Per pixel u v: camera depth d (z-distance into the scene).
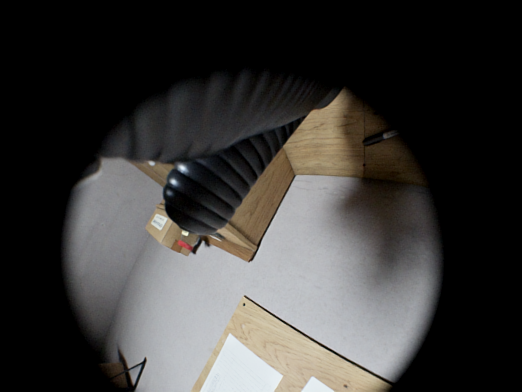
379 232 0.321
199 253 0.685
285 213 0.505
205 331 0.494
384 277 0.283
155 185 1.169
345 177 0.428
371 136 0.260
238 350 0.391
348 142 0.310
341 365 0.256
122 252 1.128
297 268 0.409
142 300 0.863
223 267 0.565
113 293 1.140
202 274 0.616
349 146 0.318
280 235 0.482
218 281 0.551
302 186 0.511
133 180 1.020
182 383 0.455
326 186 0.456
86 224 0.852
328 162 0.405
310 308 0.350
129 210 1.076
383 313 0.259
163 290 0.749
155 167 0.812
